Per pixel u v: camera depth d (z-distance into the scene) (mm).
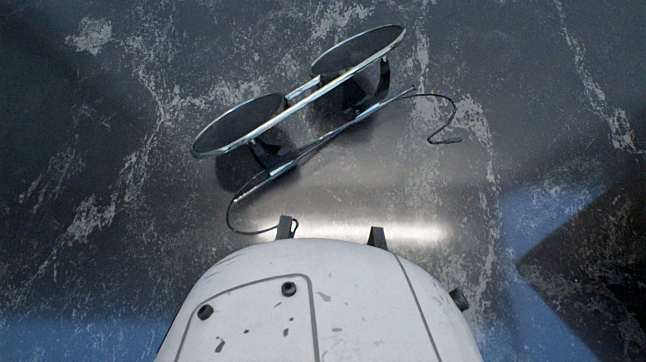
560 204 206
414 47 238
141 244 195
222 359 57
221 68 230
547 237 200
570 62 236
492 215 203
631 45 241
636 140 219
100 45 234
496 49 239
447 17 246
